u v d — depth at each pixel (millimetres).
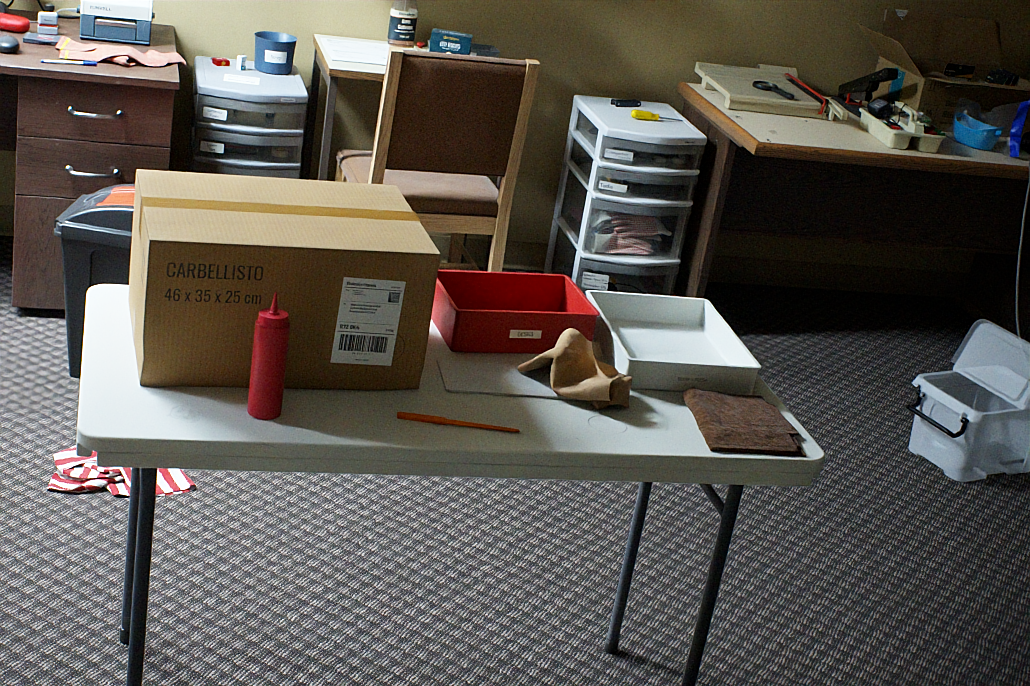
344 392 2504
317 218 2522
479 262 5328
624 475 2468
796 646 3373
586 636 3282
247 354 2438
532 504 3790
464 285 2885
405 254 2440
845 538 3877
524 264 5371
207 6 4768
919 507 4106
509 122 4306
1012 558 3916
